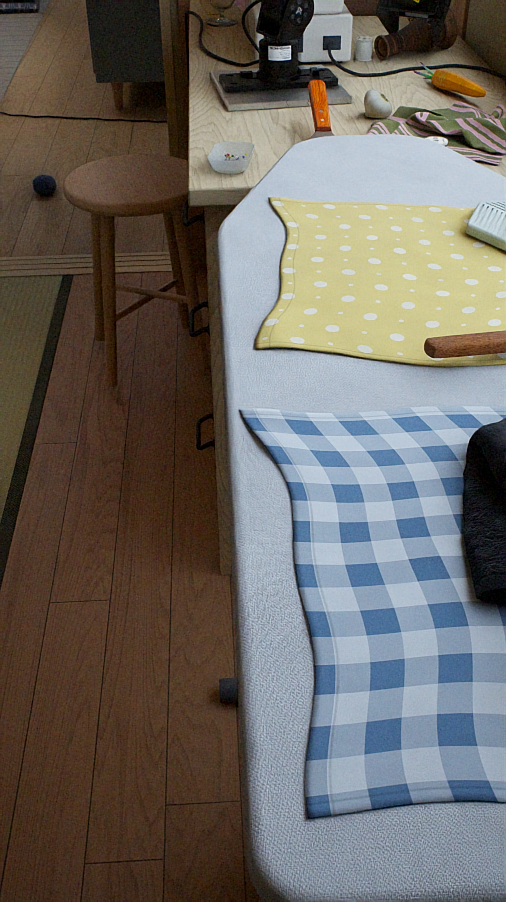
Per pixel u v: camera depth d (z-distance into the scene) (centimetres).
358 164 100.5
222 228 87.2
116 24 357.1
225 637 150.1
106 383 212.4
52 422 200.0
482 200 91.8
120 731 135.7
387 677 44.0
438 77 148.9
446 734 41.4
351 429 60.3
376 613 47.3
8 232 282.1
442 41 169.6
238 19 194.1
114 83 374.5
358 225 86.9
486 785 39.2
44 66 438.4
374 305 74.1
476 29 173.5
